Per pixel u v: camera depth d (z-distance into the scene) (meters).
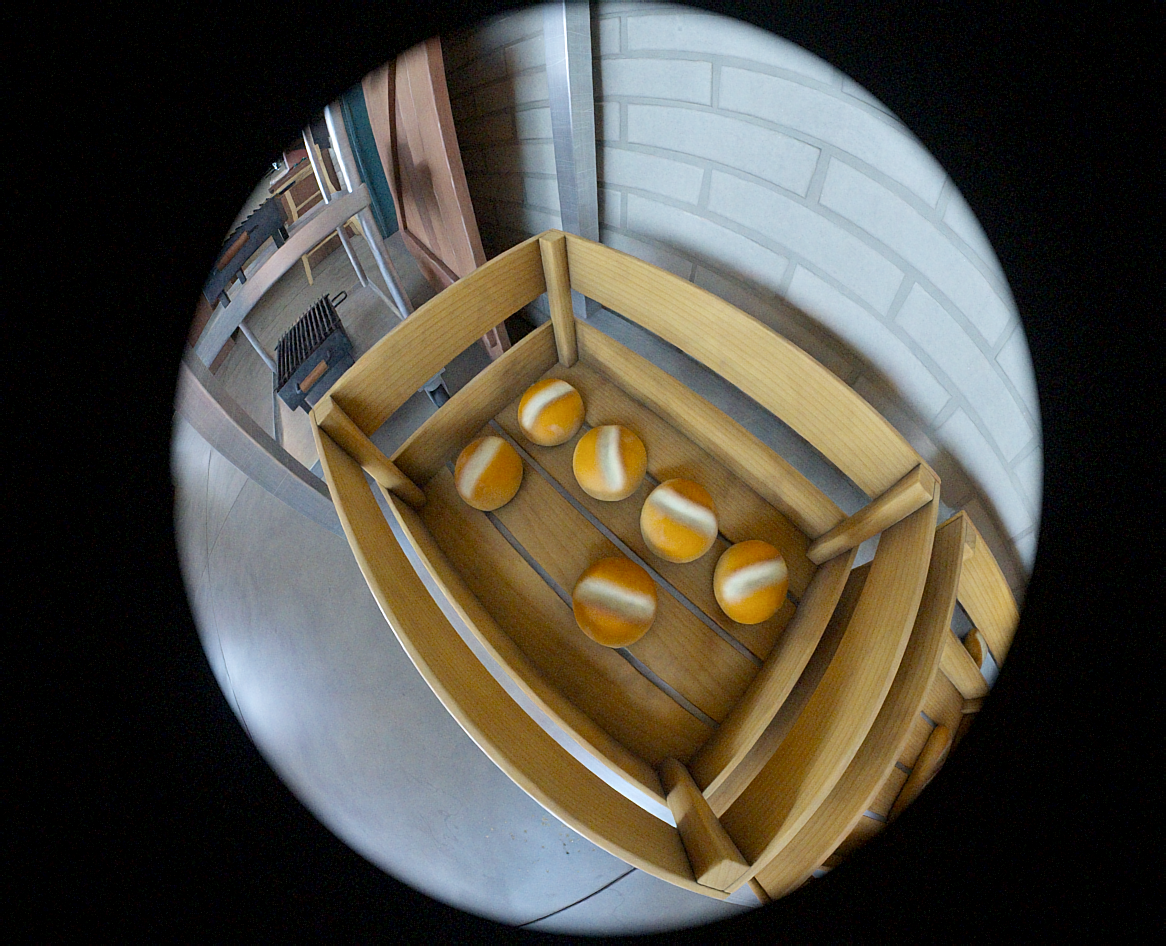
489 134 0.379
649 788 0.179
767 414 0.461
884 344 0.245
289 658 0.410
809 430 0.250
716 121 0.199
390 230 1.343
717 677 0.278
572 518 0.360
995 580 0.117
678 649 0.294
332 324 0.458
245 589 0.464
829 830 0.072
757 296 0.343
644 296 0.290
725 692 0.270
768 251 0.287
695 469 0.383
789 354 0.219
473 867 0.250
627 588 0.277
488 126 0.363
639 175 0.318
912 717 0.089
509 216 0.542
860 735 0.095
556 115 0.241
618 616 0.265
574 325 0.408
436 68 0.141
